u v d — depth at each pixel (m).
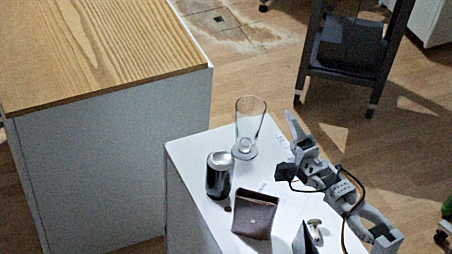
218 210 1.428
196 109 1.895
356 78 2.590
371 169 2.564
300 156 1.128
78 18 1.892
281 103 2.810
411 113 2.761
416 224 2.392
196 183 1.478
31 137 1.741
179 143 1.558
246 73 2.938
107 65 1.757
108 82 1.713
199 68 1.768
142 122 1.855
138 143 1.920
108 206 2.111
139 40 1.824
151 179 2.081
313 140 1.163
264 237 1.368
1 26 1.871
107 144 1.874
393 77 2.908
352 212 1.090
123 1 1.943
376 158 2.601
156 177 2.083
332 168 1.145
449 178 2.530
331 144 2.653
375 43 2.547
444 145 2.641
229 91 2.863
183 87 1.803
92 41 1.823
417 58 2.989
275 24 3.164
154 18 1.888
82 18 1.891
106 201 2.086
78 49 1.801
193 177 1.489
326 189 1.103
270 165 1.510
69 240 2.182
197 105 1.883
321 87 2.872
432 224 2.391
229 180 1.391
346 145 2.648
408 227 2.384
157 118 1.864
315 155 1.173
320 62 2.636
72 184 1.958
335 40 2.562
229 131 1.581
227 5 3.268
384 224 1.077
